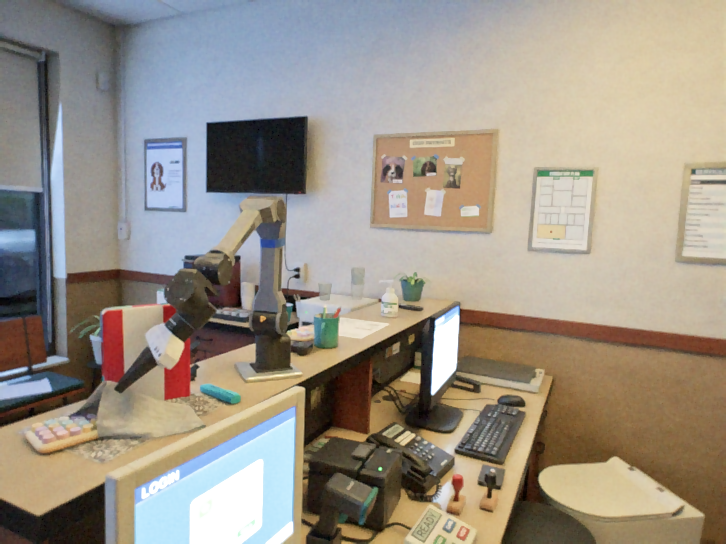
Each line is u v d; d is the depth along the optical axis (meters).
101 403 0.864
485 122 2.397
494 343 2.457
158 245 3.432
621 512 1.774
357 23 2.652
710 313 2.056
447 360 1.760
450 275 2.530
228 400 1.027
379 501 1.107
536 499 2.421
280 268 1.231
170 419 0.927
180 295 0.855
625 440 2.232
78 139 3.281
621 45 2.124
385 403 1.900
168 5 3.047
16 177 3.051
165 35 3.257
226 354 1.394
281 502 0.830
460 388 2.095
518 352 2.409
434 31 2.473
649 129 2.102
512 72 2.326
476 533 1.100
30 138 3.106
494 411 1.813
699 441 2.108
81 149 3.304
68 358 3.339
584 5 2.175
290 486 0.849
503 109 2.356
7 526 0.665
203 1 2.957
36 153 3.145
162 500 0.608
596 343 2.254
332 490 0.983
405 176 2.587
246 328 2.495
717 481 2.091
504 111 2.354
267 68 2.926
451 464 1.405
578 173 2.230
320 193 2.831
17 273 6.423
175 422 0.919
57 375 2.974
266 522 0.798
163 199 3.369
